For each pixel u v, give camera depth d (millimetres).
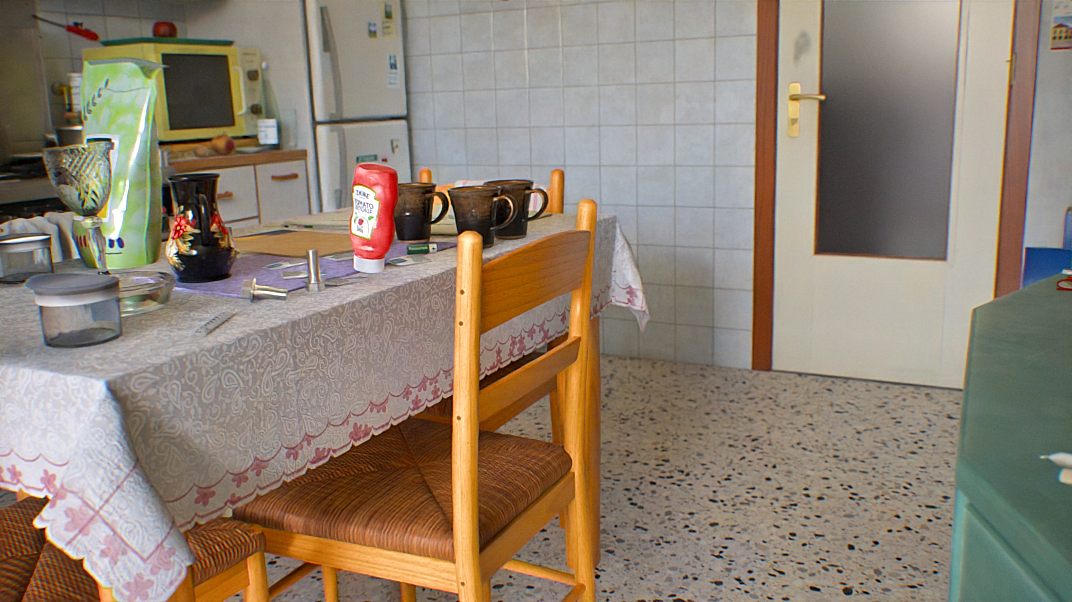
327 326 1138
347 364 1177
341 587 1995
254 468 1044
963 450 840
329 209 3460
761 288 3354
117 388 878
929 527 2170
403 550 1271
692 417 2961
